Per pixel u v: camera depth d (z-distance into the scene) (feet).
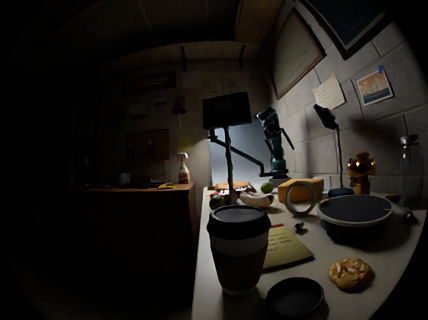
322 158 2.100
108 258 2.379
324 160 2.047
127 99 4.051
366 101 0.968
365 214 0.462
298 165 2.921
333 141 1.781
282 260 0.540
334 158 1.788
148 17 2.943
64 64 3.291
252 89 4.128
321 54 1.470
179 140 3.994
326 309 0.167
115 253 2.372
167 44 3.265
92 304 1.289
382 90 0.649
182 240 2.458
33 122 3.941
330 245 0.527
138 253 2.391
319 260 0.452
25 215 2.195
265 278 0.461
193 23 3.595
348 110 1.347
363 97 1.002
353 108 1.241
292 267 0.482
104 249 2.392
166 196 2.478
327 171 1.974
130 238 2.409
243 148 3.919
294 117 2.877
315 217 0.958
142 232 2.425
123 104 4.040
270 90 3.817
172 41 3.393
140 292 2.257
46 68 2.730
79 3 0.989
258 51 3.694
